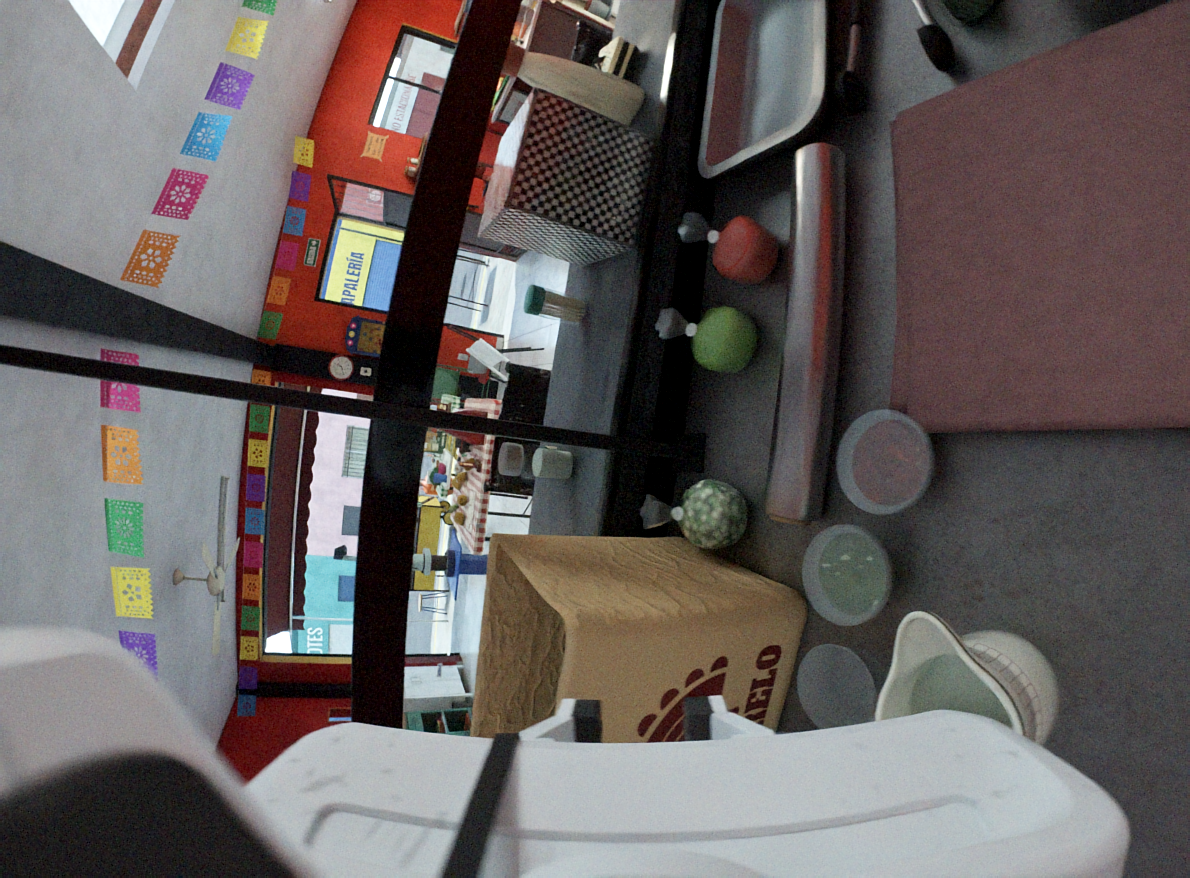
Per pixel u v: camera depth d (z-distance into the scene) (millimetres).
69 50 885
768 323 398
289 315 4244
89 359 228
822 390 304
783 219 392
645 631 246
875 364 299
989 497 219
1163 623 133
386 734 112
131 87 1285
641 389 477
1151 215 142
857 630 280
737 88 450
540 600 401
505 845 75
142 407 2026
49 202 1042
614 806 85
